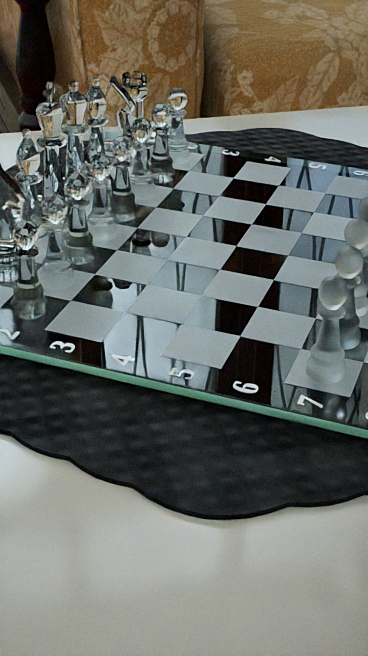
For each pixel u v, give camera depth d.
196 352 0.493
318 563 0.391
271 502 0.416
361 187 0.663
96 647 0.355
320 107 1.315
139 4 1.175
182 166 0.688
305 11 1.356
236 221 0.617
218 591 0.378
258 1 1.396
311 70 1.298
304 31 1.317
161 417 0.464
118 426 0.458
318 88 1.305
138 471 0.432
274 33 1.308
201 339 0.503
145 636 0.359
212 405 0.473
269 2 1.391
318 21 1.334
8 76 1.589
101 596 0.375
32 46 1.229
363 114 0.815
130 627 0.363
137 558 0.392
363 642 0.359
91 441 0.448
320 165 0.693
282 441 0.450
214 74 1.300
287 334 0.508
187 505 0.414
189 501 0.416
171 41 1.209
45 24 1.230
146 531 0.405
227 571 0.387
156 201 0.640
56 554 0.393
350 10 1.364
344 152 0.738
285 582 0.382
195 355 0.491
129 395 0.478
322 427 0.452
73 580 0.382
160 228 0.607
